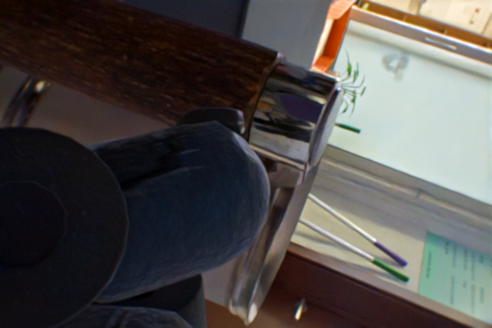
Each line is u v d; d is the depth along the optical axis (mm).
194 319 66
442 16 5393
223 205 52
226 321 2050
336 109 136
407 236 2450
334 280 2144
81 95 198
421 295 2116
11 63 150
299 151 128
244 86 127
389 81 2334
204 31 136
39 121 195
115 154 51
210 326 2014
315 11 462
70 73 142
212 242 52
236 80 127
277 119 127
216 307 2097
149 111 139
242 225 53
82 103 196
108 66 136
